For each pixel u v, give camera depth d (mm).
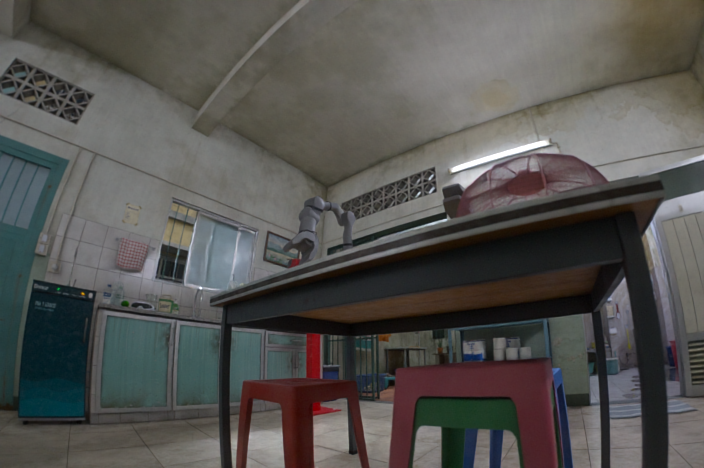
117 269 1780
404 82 2548
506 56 2213
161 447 1102
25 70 930
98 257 1640
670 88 2032
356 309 1088
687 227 1822
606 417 845
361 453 834
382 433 1793
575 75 2331
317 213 1128
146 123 1974
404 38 2047
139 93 1866
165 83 2004
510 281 750
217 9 1483
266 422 1964
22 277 1108
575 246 399
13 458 504
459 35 2019
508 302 1059
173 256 4223
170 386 1683
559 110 2653
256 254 3134
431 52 2202
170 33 1538
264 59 1861
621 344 4686
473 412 436
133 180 1911
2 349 941
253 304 821
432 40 2074
